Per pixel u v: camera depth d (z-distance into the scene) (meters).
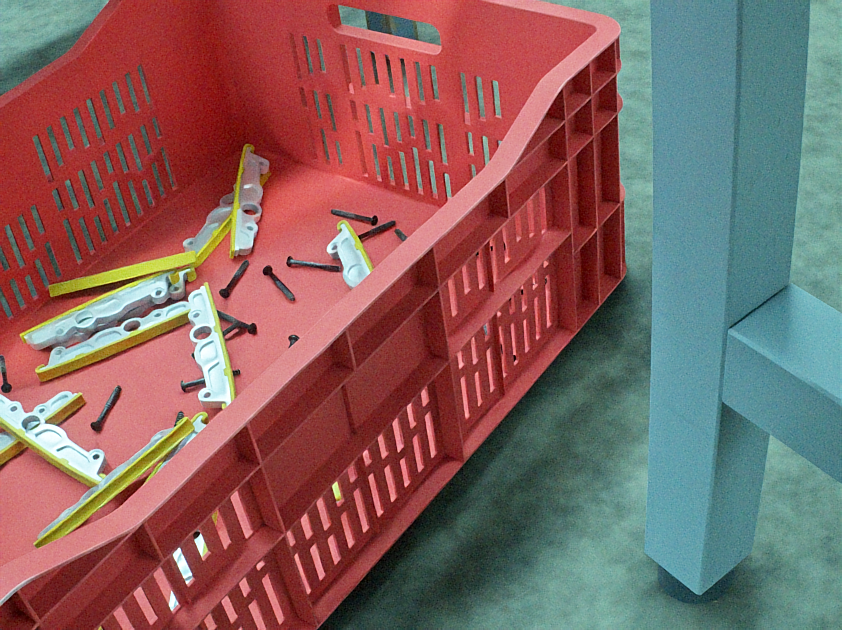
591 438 0.739
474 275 0.680
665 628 0.623
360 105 0.902
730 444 0.539
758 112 0.418
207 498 0.529
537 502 0.705
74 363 0.820
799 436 0.472
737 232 0.448
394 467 0.677
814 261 0.844
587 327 0.818
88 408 0.792
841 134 0.968
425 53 0.825
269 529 0.581
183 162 0.971
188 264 0.905
